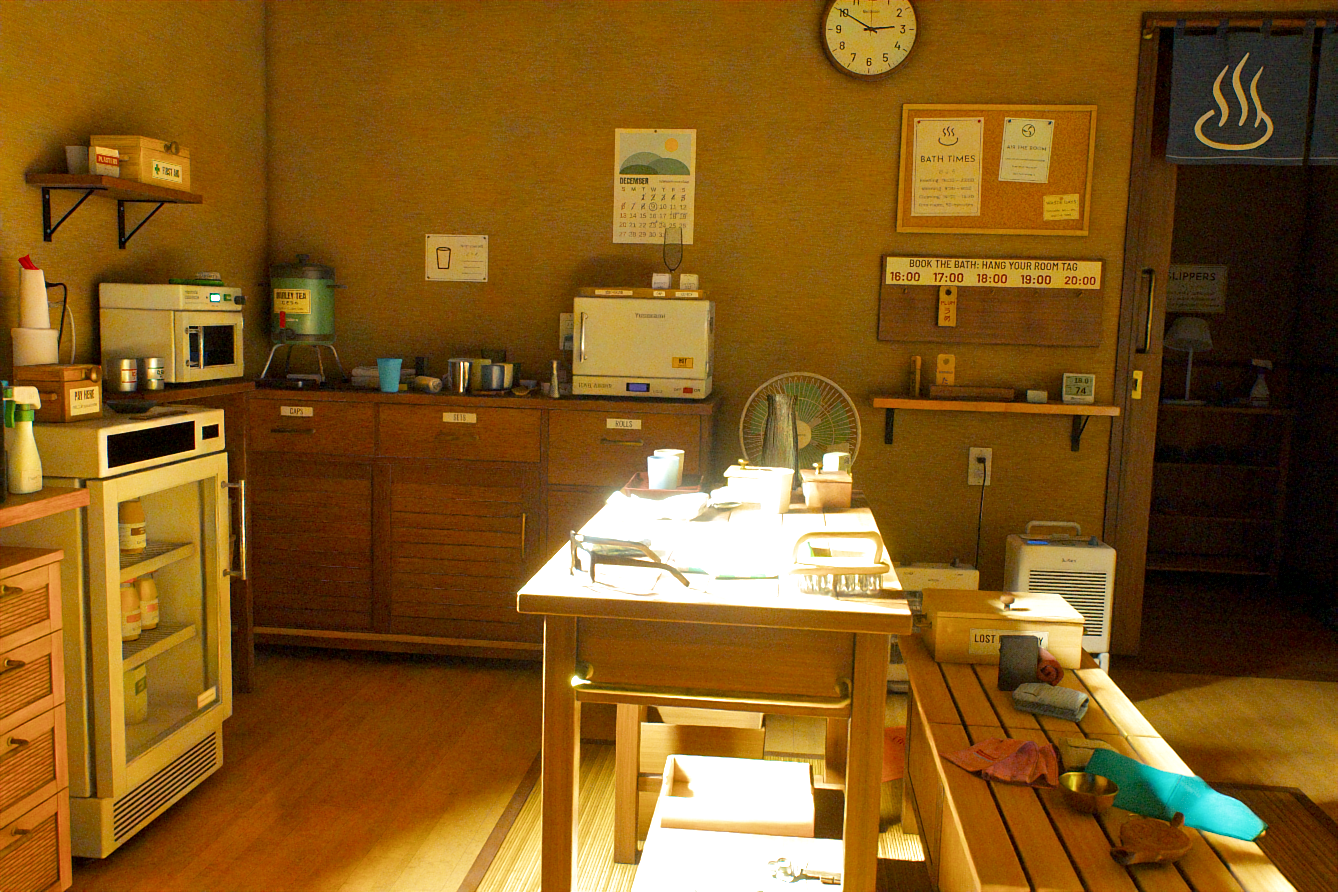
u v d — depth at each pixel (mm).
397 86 3674
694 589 1522
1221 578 4996
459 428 3332
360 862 2239
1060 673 2079
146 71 3044
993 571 3639
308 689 3234
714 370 3665
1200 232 4954
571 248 3671
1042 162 3466
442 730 2949
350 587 3462
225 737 2861
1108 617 3218
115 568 2119
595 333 3308
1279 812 2589
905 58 3444
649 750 2328
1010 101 3466
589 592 1489
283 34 3696
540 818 2455
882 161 3530
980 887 1354
